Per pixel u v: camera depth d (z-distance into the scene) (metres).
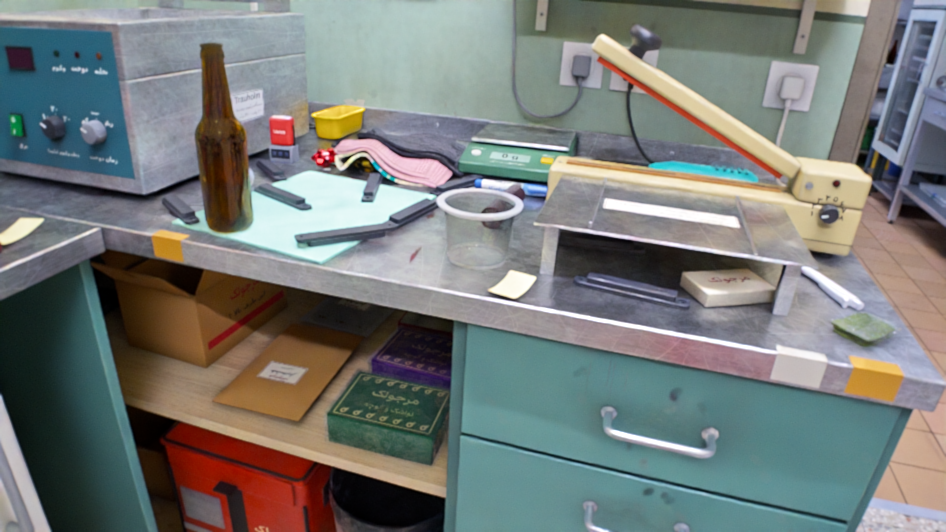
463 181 0.978
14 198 0.842
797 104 1.084
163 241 0.743
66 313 0.806
